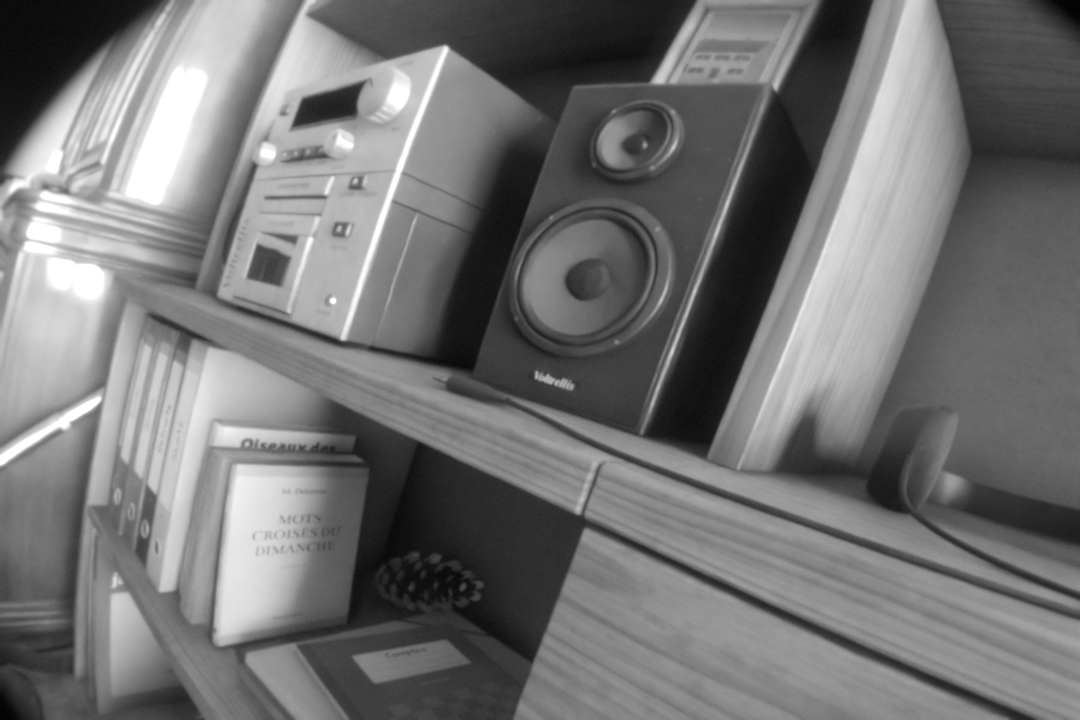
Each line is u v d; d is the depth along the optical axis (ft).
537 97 2.461
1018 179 1.393
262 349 1.225
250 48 2.899
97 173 2.812
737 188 1.036
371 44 2.509
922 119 1.051
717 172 1.035
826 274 0.928
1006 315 1.400
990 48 1.005
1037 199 1.366
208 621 1.847
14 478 2.701
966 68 1.103
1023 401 1.365
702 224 1.045
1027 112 1.180
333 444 2.148
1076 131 1.174
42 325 2.600
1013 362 1.384
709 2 1.315
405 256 1.375
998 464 1.387
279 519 1.847
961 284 1.467
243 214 1.782
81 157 3.584
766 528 0.561
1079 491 1.277
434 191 1.366
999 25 0.922
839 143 0.885
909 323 1.504
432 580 2.264
